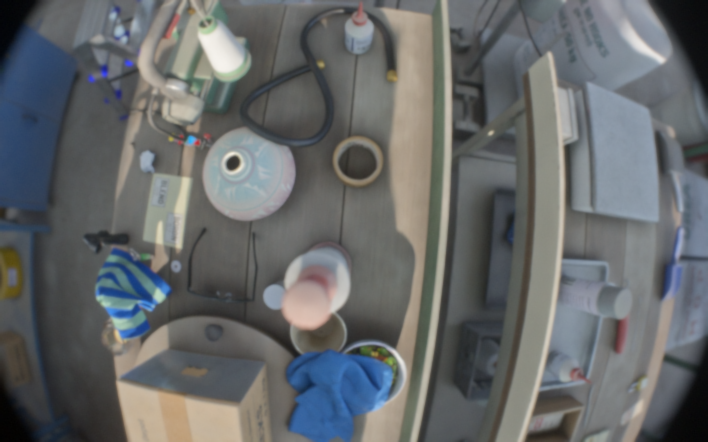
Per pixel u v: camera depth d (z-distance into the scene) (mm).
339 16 683
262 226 665
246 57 513
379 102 675
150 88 675
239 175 538
